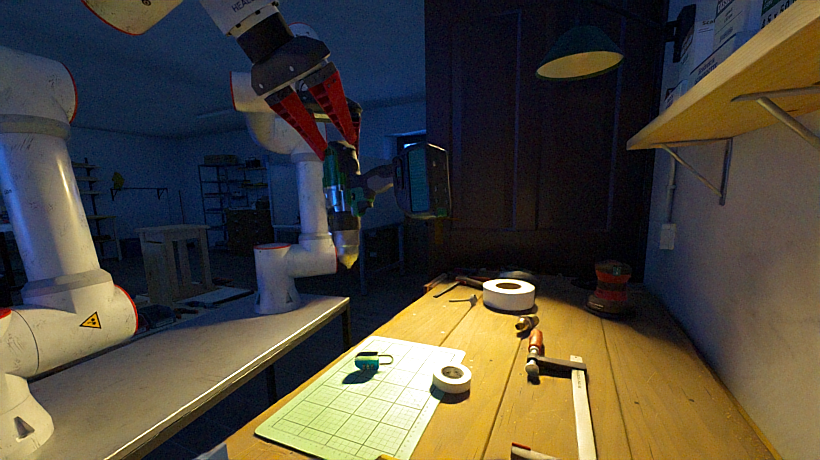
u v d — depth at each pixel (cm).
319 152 56.5
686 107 40.9
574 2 135.6
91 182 615.8
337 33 272.8
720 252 70.0
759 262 55.3
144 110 497.7
